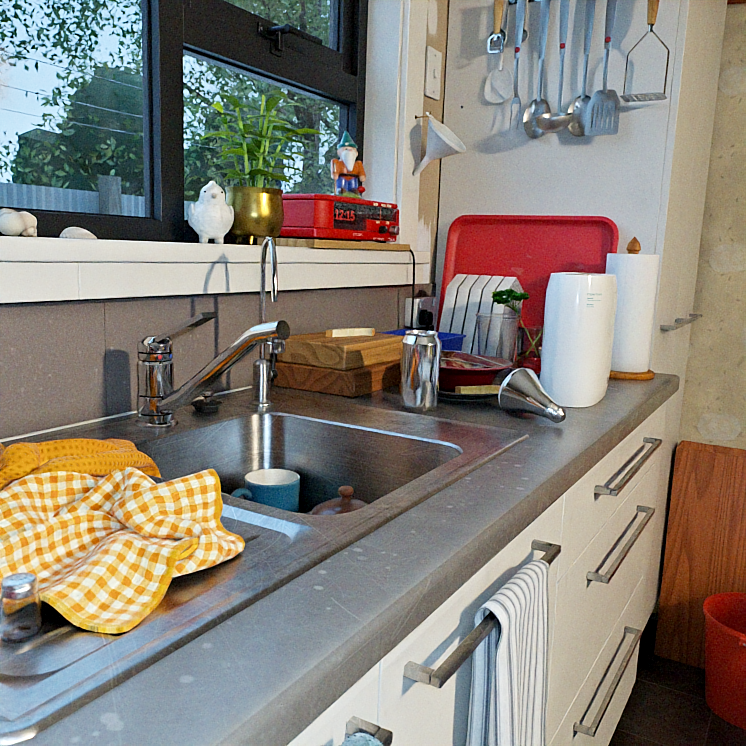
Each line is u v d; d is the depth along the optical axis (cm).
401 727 63.7
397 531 68.5
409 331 121.6
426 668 62.3
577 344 124.7
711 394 222.3
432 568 60.9
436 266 195.8
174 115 124.1
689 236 198.0
